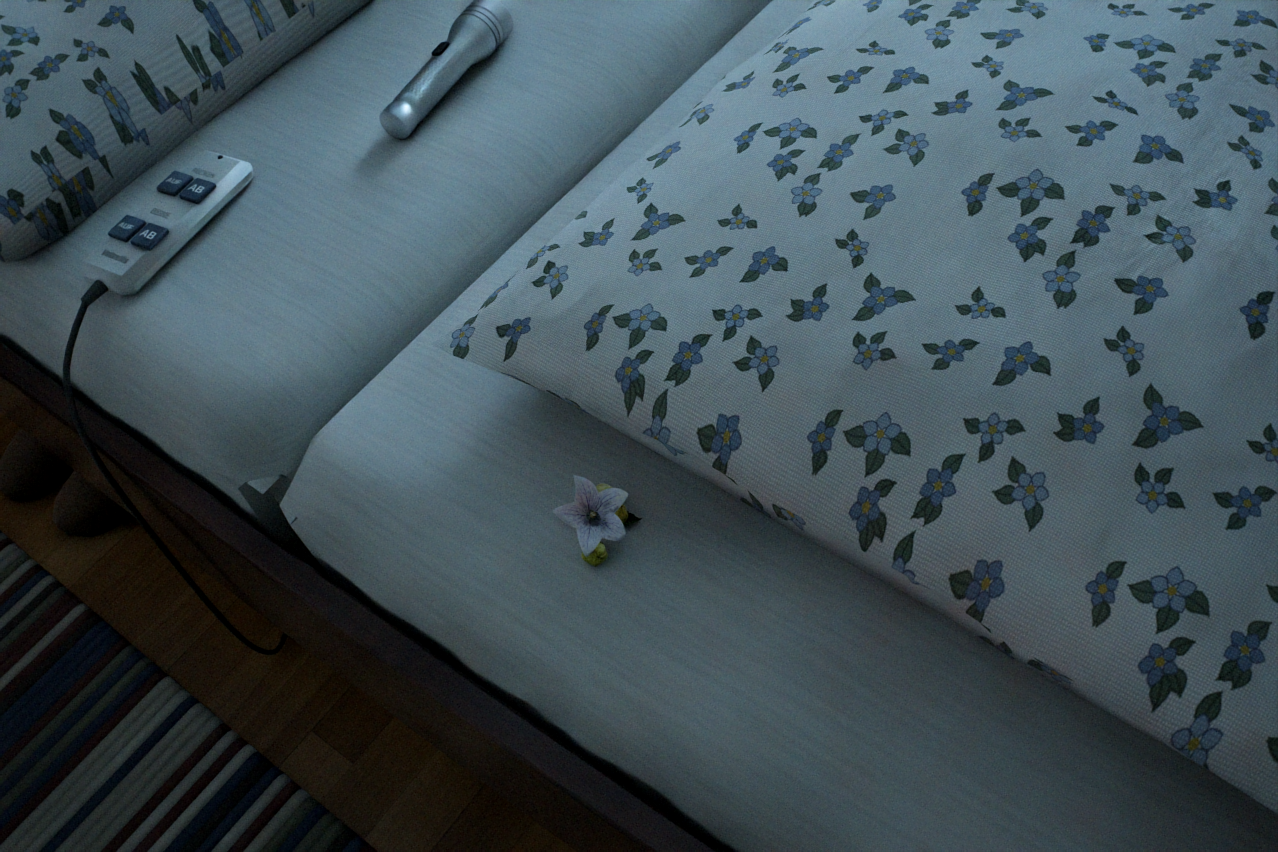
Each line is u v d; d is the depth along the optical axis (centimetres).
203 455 81.2
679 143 73.9
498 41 99.7
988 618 55.5
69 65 89.3
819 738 59.0
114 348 84.6
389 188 91.4
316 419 80.9
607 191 74.7
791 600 64.2
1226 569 50.8
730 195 68.5
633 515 68.9
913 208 62.9
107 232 91.6
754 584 65.2
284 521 85.9
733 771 59.9
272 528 85.1
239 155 96.5
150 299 86.0
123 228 87.5
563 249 71.6
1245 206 58.4
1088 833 54.4
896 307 60.1
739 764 59.7
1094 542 52.9
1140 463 53.1
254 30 98.9
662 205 70.2
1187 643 50.4
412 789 112.9
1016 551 54.3
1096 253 57.8
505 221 90.4
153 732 119.2
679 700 61.7
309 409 80.4
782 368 61.0
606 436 72.9
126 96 91.4
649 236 69.0
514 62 100.2
